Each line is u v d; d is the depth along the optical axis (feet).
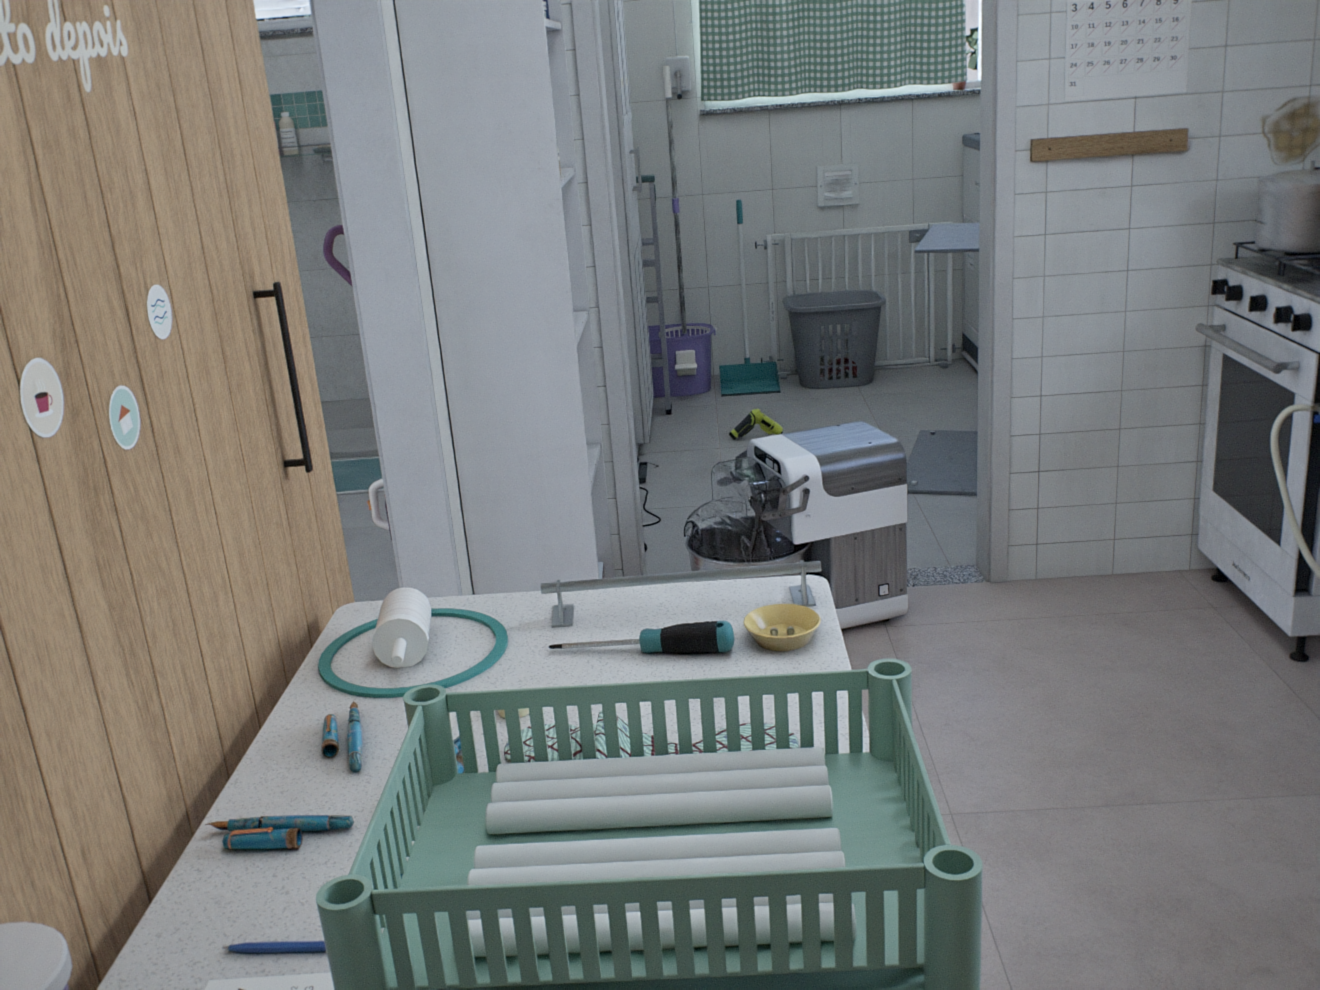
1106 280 9.787
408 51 8.037
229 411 4.234
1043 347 9.976
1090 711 8.529
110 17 3.528
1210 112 9.349
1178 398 10.090
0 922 2.728
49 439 3.065
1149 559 10.562
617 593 4.891
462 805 2.585
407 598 4.535
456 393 8.793
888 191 17.329
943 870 2.017
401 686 4.279
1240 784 7.582
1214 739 8.078
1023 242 9.704
